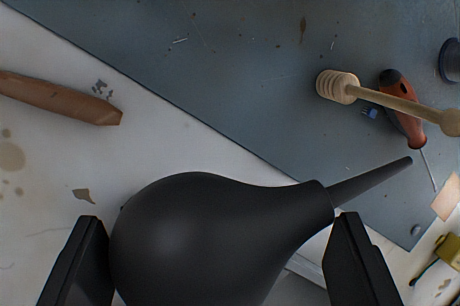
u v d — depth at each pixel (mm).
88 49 151
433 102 234
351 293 79
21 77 138
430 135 247
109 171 182
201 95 179
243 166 207
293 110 200
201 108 182
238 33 171
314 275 211
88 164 177
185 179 94
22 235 179
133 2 149
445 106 240
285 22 176
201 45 168
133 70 163
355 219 91
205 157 197
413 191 266
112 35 152
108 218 193
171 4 155
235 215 86
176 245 77
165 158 190
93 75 159
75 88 159
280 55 183
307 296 274
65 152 170
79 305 74
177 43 164
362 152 229
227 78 180
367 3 185
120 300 221
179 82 173
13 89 135
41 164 168
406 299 352
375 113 204
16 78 136
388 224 272
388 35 198
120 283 82
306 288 268
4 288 189
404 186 259
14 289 191
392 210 266
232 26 169
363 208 252
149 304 77
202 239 78
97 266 89
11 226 175
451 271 369
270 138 202
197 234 79
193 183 91
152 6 153
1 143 155
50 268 194
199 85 177
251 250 83
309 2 175
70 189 179
